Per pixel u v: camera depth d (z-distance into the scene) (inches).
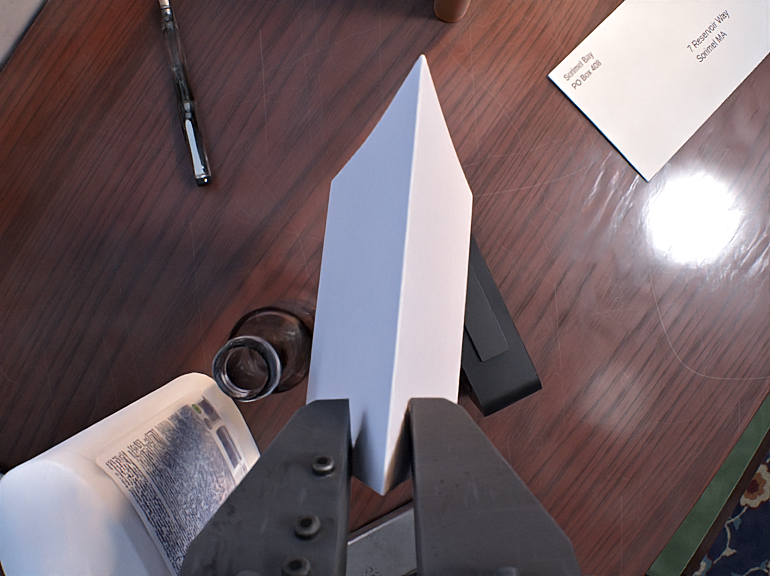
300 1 15.63
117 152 15.67
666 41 15.92
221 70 15.66
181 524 9.94
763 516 47.49
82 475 8.16
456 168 9.69
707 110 16.06
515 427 16.42
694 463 16.66
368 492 16.37
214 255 15.90
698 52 15.96
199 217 15.84
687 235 16.31
